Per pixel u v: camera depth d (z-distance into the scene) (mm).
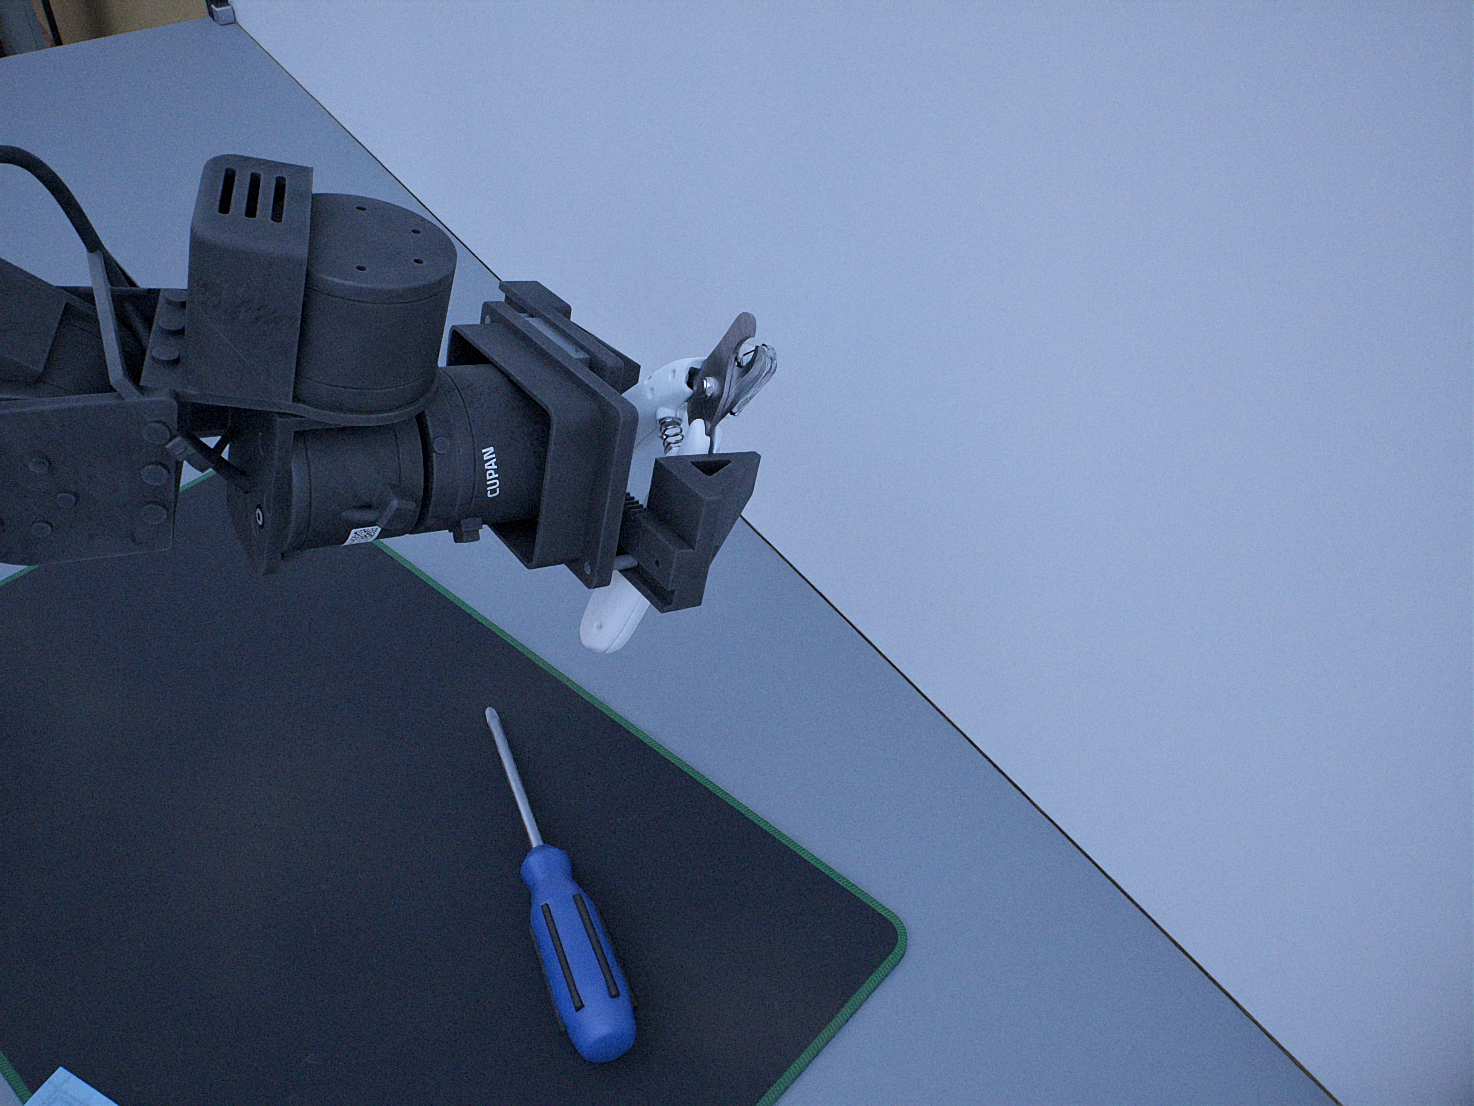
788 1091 470
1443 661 361
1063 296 440
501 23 754
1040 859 549
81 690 607
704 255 647
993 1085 472
